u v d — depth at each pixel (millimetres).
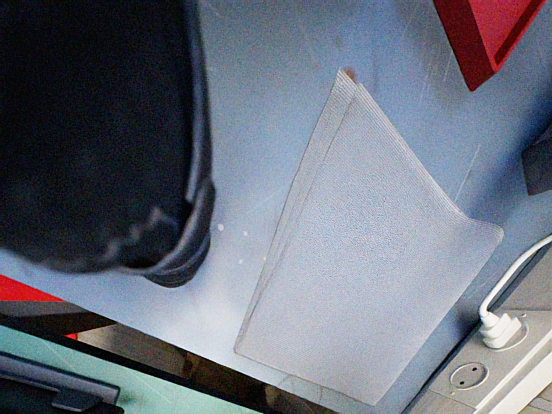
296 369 251
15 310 254
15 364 182
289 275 199
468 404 260
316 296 215
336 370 262
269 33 137
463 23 147
